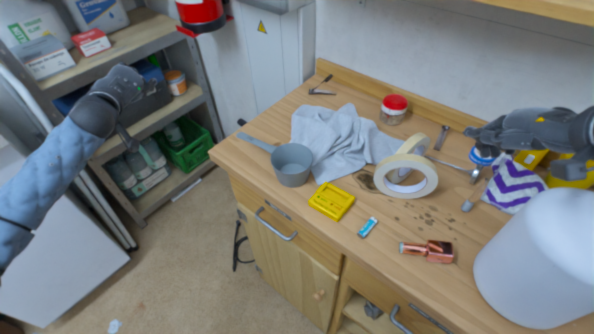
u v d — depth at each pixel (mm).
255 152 736
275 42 917
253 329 1256
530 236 377
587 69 536
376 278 589
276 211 723
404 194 619
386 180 620
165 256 1483
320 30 862
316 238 663
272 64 989
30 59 957
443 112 745
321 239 649
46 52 979
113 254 1281
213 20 981
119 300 1354
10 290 1014
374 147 707
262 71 1046
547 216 373
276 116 822
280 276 1081
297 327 1254
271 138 766
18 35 1007
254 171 697
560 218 368
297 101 862
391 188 620
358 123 713
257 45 980
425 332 591
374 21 741
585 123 334
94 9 1139
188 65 1521
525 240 385
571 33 521
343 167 673
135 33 1208
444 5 622
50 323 1302
